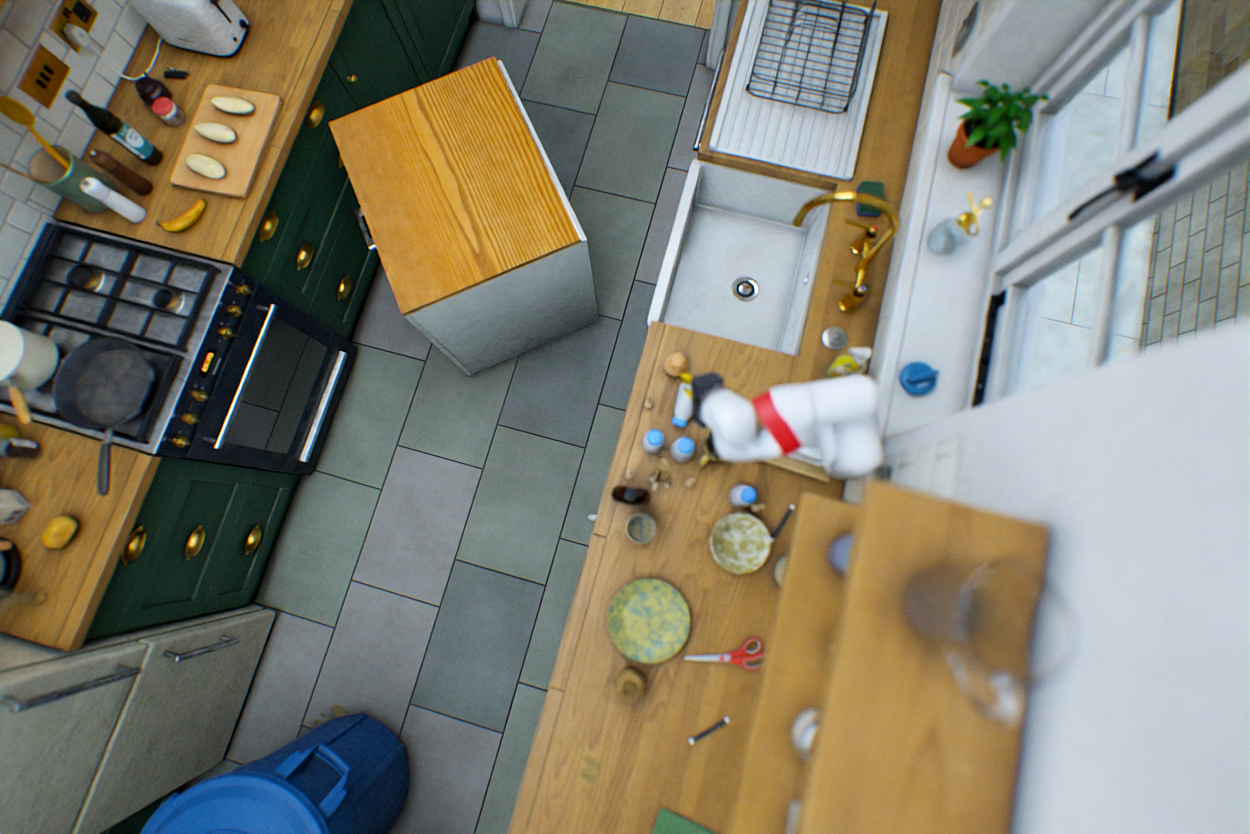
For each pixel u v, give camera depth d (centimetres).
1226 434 54.9
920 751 68.2
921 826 66.8
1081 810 59.5
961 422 103.5
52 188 164.0
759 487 154.6
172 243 174.9
